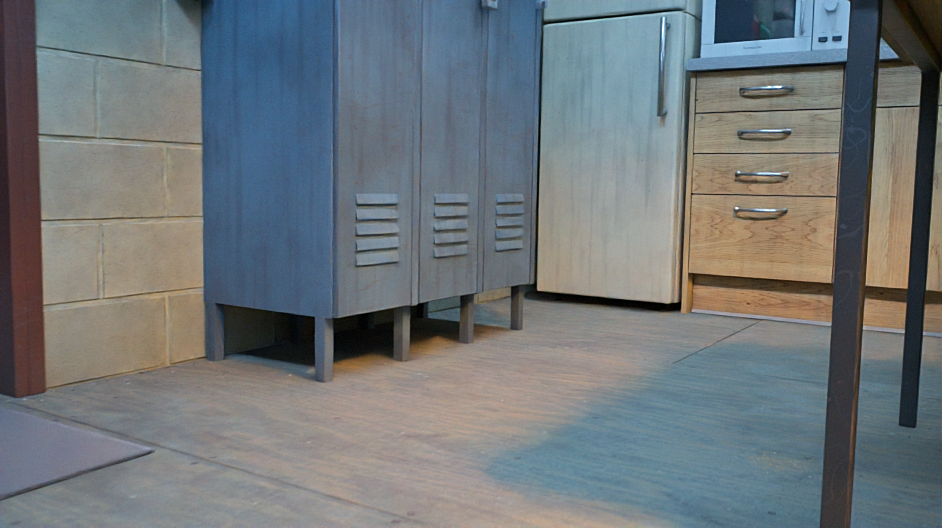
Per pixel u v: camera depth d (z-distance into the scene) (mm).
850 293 951
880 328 2766
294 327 2360
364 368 2072
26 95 1710
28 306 1742
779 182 2851
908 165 2633
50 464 1325
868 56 925
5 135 1688
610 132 3105
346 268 1893
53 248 1789
